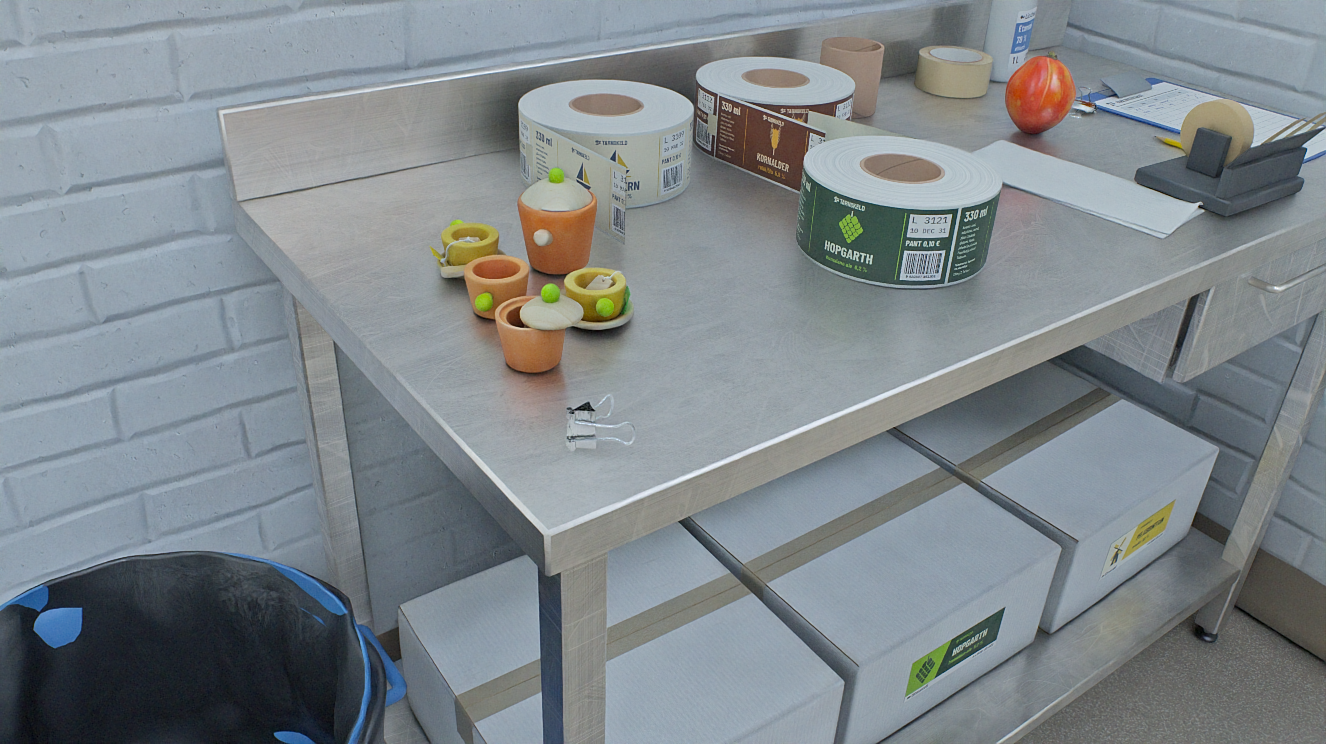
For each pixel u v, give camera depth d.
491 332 0.919
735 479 0.790
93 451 1.238
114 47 1.065
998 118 1.494
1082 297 1.024
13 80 1.025
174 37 1.094
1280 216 1.228
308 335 1.193
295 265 1.014
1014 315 0.986
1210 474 1.938
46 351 1.156
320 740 1.163
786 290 1.010
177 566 1.074
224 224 1.213
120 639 1.084
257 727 1.171
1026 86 1.385
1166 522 1.758
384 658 1.053
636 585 1.430
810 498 1.607
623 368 0.877
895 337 0.941
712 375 0.873
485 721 1.225
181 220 1.182
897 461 1.697
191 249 1.203
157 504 1.317
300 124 1.134
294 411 1.374
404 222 1.107
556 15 1.346
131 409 1.243
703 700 1.266
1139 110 1.549
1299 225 1.214
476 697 1.255
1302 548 1.833
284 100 1.116
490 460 0.762
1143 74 1.733
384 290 0.976
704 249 1.080
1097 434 1.787
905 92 1.582
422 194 1.172
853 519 1.567
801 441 0.818
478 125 1.262
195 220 1.191
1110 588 1.724
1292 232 1.210
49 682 1.045
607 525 0.728
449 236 0.995
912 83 1.624
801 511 1.579
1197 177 1.264
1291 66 1.630
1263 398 1.816
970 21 1.698
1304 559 1.835
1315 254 1.352
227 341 1.277
